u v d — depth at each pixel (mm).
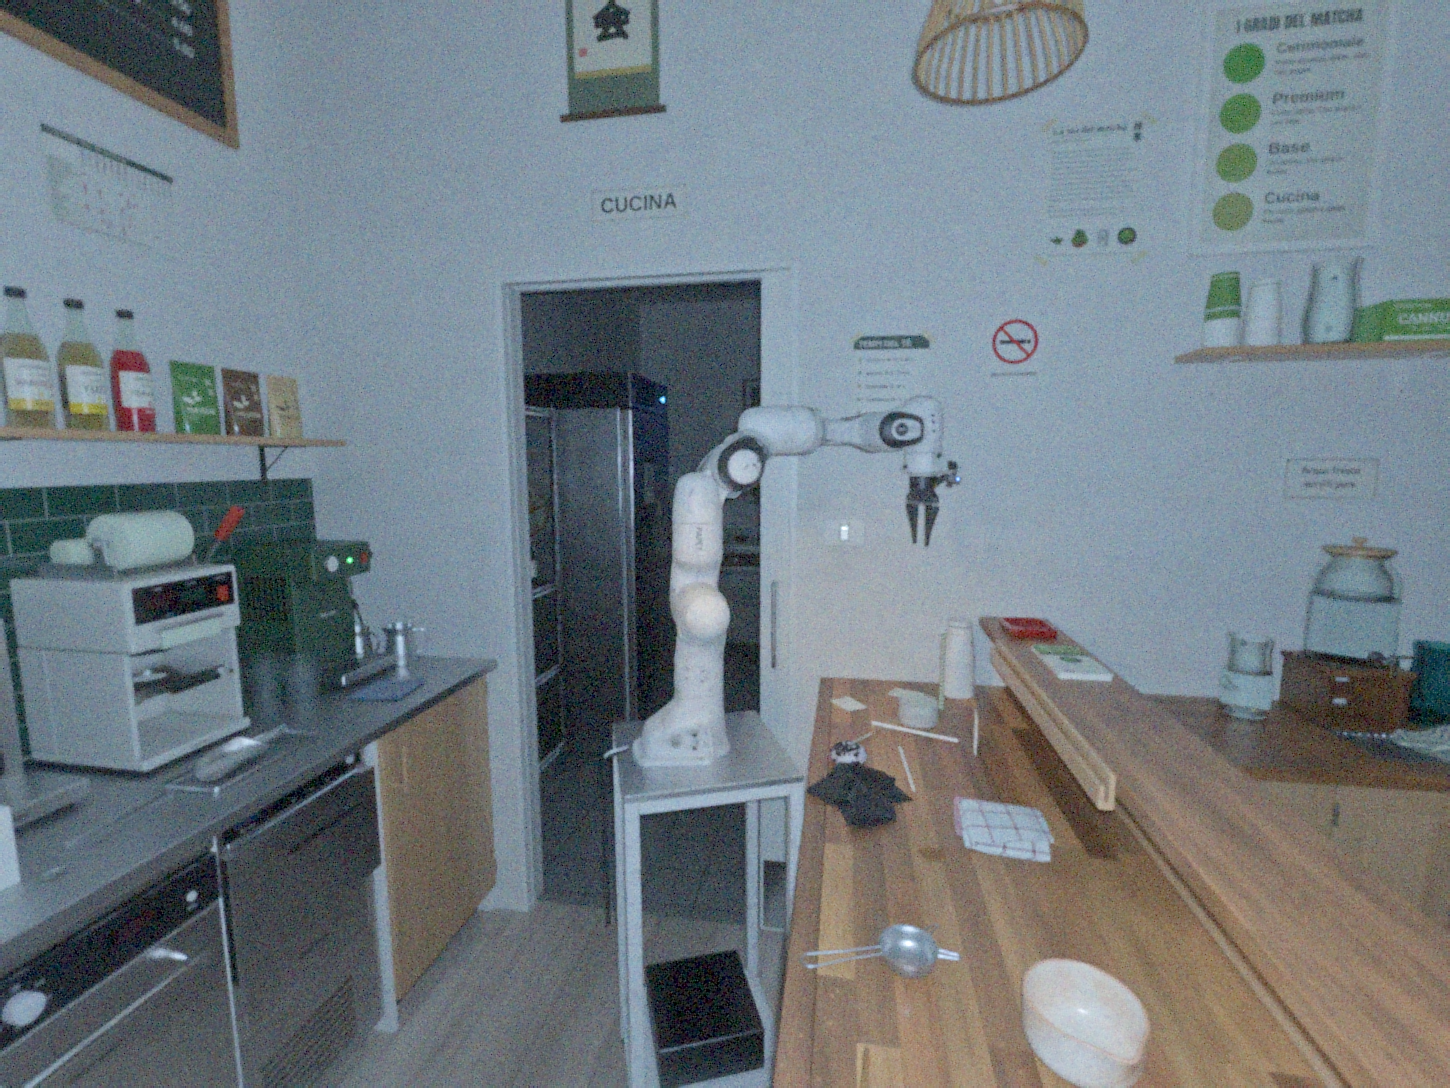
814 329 1874
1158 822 804
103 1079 1040
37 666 1367
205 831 1172
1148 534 1784
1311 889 675
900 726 1608
